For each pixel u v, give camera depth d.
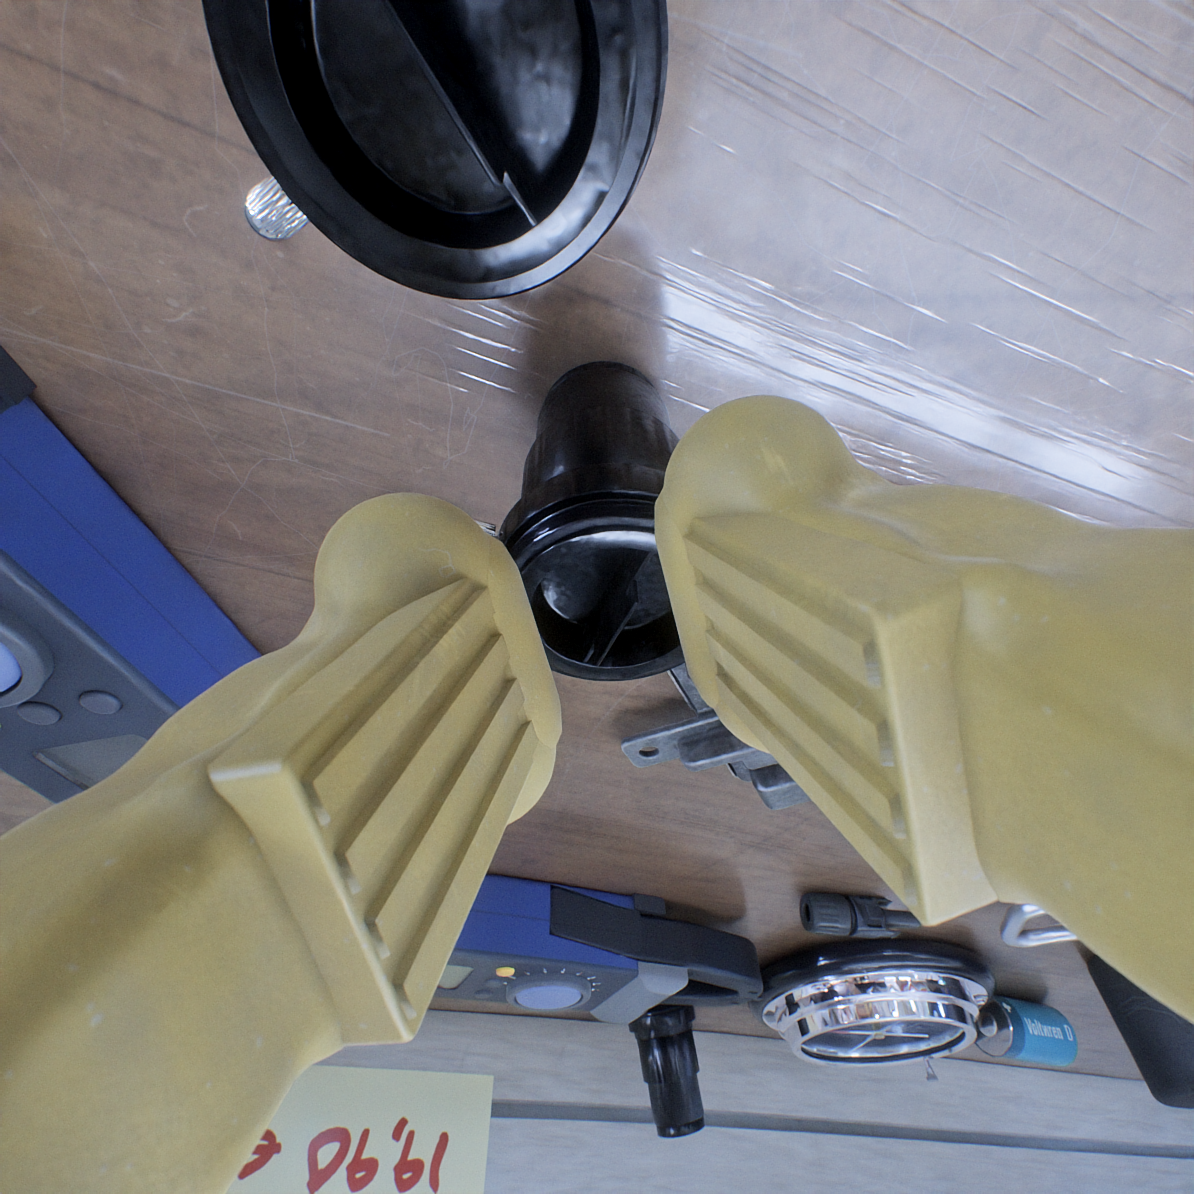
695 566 0.063
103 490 0.168
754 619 0.054
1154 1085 0.389
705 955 0.354
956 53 0.119
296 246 0.136
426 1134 0.428
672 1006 0.437
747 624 0.054
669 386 0.159
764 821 0.308
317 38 0.070
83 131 0.123
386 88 0.073
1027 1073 0.618
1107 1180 0.581
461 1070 0.456
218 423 0.162
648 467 0.112
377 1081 0.435
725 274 0.142
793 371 0.157
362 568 0.060
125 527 0.173
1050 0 0.115
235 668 0.203
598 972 0.326
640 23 0.064
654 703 0.245
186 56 0.117
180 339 0.148
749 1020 0.516
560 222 0.074
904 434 0.170
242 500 0.178
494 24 0.070
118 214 0.132
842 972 0.400
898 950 0.396
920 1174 0.526
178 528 0.183
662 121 0.124
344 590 0.060
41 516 0.152
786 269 0.142
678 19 0.115
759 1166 0.487
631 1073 0.493
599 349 0.152
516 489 0.178
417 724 0.051
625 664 0.127
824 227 0.137
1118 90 0.124
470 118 0.067
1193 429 0.173
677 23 0.115
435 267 0.077
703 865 0.338
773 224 0.136
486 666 0.062
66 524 0.157
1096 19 0.117
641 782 0.282
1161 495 0.187
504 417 0.163
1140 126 0.128
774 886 0.357
